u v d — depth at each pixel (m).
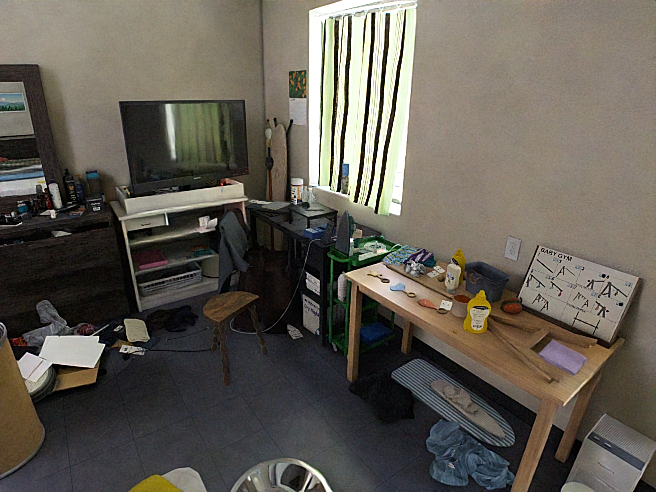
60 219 2.579
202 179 3.215
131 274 2.955
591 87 1.478
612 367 1.629
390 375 2.423
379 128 2.591
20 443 1.718
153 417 2.060
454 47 1.939
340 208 3.055
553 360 1.414
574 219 1.644
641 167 1.398
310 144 3.233
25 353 2.261
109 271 2.758
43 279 2.512
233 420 2.060
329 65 2.842
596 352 1.468
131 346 2.613
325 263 2.453
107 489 1.653
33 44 2.538
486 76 1.834
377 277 2.082
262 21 3.424
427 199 2.310
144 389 2.259
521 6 1.623
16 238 2.587
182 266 3.614
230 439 1.941
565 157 1.621
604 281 1.547
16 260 2.301
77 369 2.322
